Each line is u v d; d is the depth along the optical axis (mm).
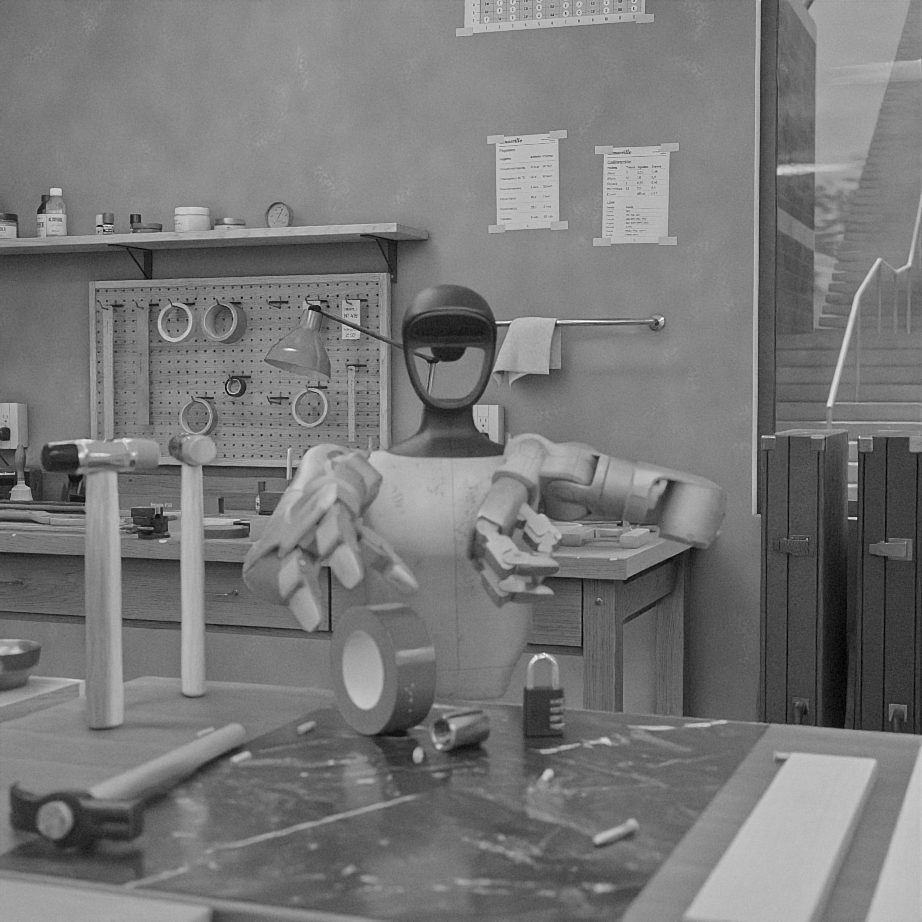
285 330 3653
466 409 1768
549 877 1104
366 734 1550
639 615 3167
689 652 3368
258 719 1630
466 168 3499
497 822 1242
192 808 1284
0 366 3975
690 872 1119
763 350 3340
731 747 1497
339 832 1215
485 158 3482
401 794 1327
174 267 3780
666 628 3301
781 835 1149
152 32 3771
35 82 3898
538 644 2822
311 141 3633
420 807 1286
